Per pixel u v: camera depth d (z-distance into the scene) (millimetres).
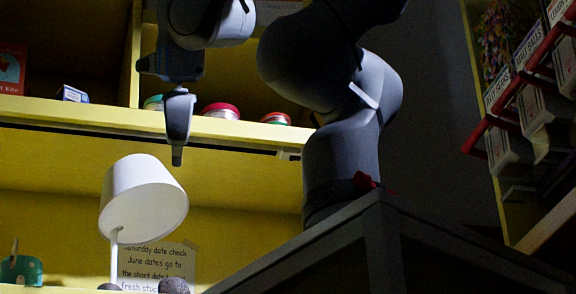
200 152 2010
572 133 1767
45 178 2063
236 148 1979
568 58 1647
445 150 2580
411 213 918
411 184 2486
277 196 2200
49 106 1829
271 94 2296
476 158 2598
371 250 876
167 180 1795
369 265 873
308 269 949
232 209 2239
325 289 1062
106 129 1899
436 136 2595
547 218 1309
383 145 2524
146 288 2073
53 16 2093
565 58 1658
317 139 1212
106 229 1832
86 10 2083
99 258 2076
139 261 2100
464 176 2553
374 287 859
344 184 1159
